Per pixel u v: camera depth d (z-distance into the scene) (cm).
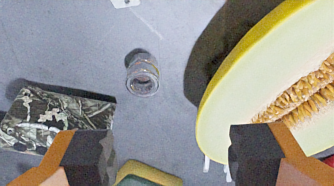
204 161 38.0
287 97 22.8
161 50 27.8
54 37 26.8
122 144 36.9
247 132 7.4
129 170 37.3
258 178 6.8
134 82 27.0
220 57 28.2
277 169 6.6
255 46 19.4
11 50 27.6
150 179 38.1
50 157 6.9
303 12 17.8
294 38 19.0
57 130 26.0
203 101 23.2
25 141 25.4
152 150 37.7
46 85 30.5
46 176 6.2
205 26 26.1
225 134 25.2
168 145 37.1
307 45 19.4
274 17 19.5
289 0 19.6
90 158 6.8
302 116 24.0
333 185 5.5
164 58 28.4
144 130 35.2
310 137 25.6
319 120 24.2
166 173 40.6
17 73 29.4
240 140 7.1
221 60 28.6
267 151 6.6
